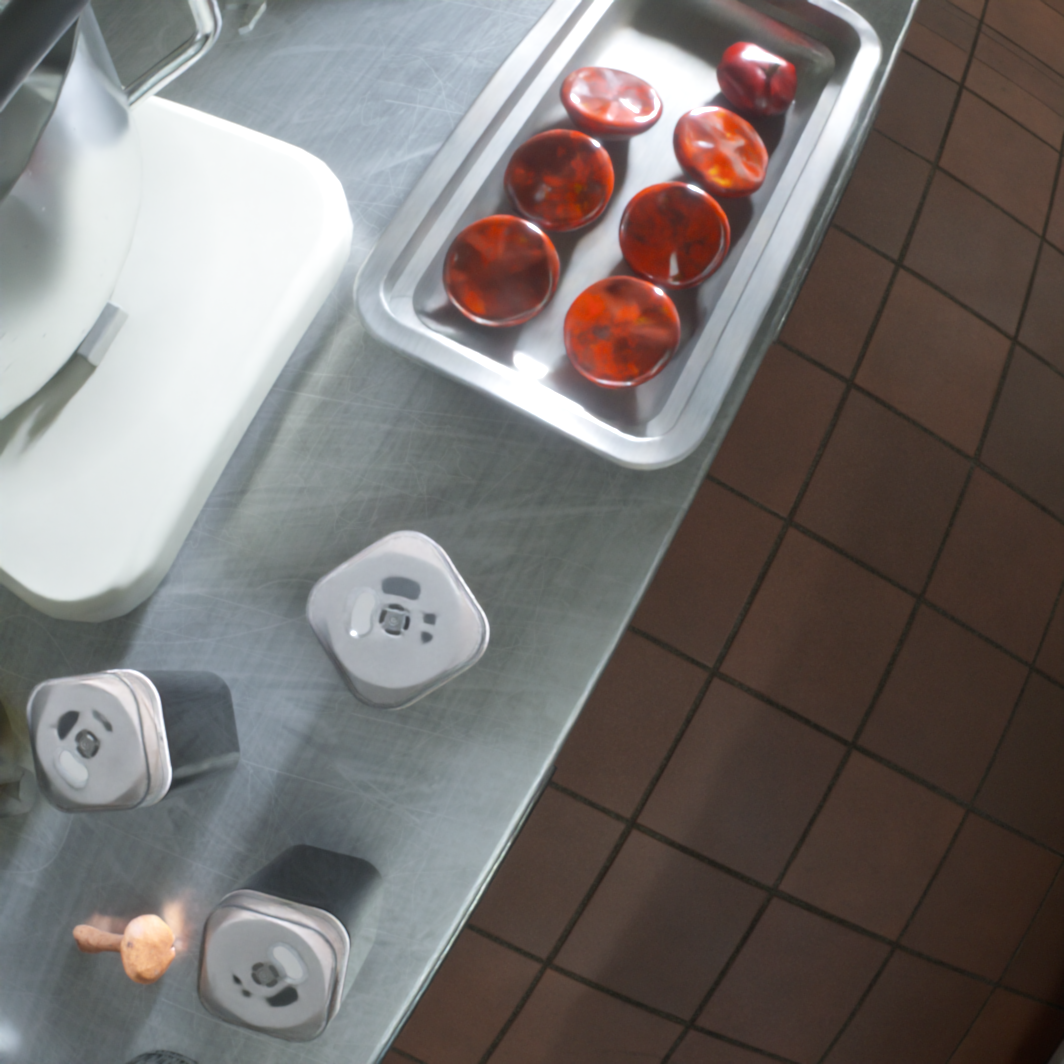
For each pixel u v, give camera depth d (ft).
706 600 4.374
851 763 4.269
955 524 4.416
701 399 1.329
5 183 1.304
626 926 4.177
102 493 1.280
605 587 1.425
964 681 4.313
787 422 4.481
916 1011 4.084
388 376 1.468
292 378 1.469
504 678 1.408
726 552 4.402
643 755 4.284
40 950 1.345
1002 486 4.441
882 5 1.578
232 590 1.426
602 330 1.395
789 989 4.121
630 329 1.380
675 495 1.442
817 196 1.374
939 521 4.418
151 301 1.318
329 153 1.522
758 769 4.270
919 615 4.358
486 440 1.454
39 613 1.422
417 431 1.456
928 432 4.485
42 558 1.268
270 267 1.322
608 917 4.184
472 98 1.535
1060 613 4.352
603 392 1.460
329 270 1.360
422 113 1.532
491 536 1.435
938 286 4.586
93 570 1.266
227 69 1.553
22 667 1.410
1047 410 4.495
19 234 0.813
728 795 4.256
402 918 1.361
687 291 1.482
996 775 4.248
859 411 4.490
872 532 4.412
